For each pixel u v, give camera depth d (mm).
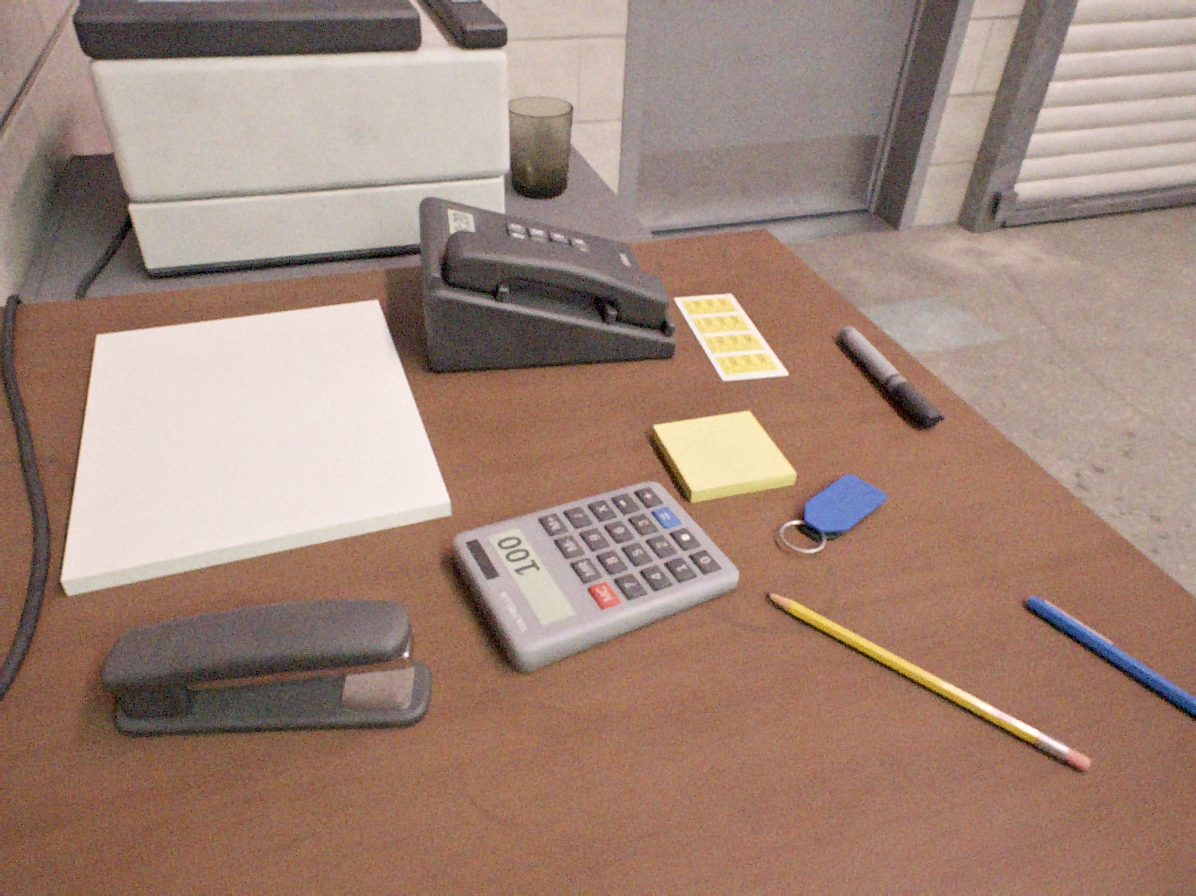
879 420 669
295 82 800
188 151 806
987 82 2628
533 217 1025
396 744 432
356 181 868
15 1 1043
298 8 779
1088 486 1824
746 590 523
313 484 566
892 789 423
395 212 897
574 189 1099
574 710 451
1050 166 2816
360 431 613
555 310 689
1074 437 1960
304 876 380
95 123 1346
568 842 396
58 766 418
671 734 442
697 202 2727
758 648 488
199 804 405
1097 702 469
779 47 2524
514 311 674
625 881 383
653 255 886
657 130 2551
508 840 396
